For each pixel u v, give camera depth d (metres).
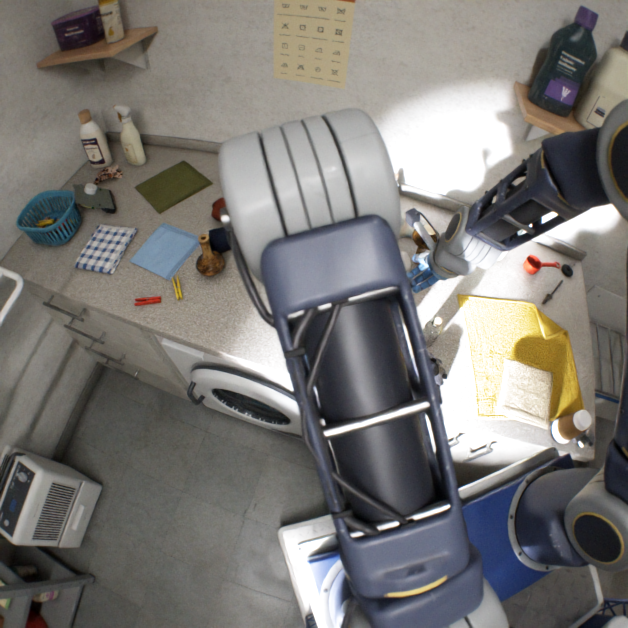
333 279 0.189
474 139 0.882
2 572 0.748
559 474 0.415
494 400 0.800
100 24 0.701
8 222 0.886
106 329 1.072
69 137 1.012
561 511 0.349
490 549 0.404
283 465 1.546
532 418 0.762
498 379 0.827
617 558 0.248
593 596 0.384
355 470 0.204
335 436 0.197
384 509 0.192
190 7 0.719
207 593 1.234
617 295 1.115
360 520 0.210
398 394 0.204
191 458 1.523
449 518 0.188
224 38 0.801
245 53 0.836
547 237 1.042
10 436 1.084
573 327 0.923
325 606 0.363
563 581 0.404
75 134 1.034
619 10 0.408
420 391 0.211
